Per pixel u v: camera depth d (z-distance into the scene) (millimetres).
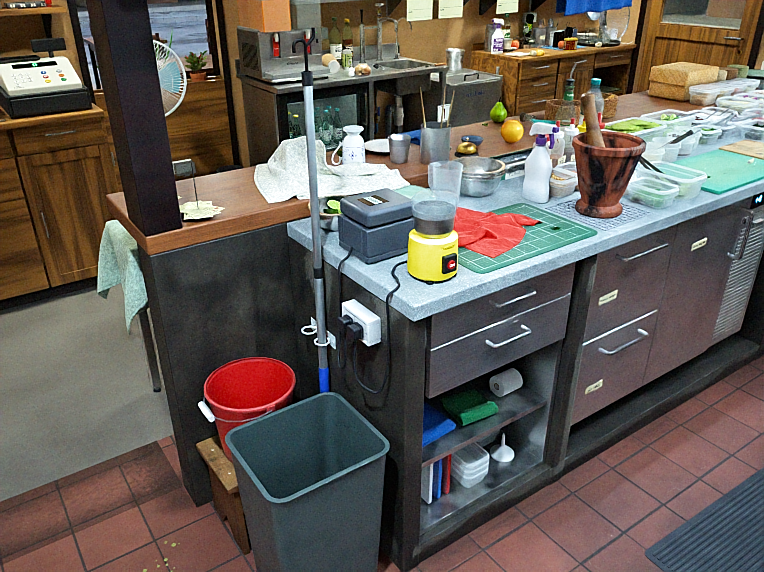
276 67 3741
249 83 3865
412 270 1545
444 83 4253
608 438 2308
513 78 4658
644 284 2088
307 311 1939
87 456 2331
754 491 2150
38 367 2830
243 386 1986
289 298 2002
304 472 1848
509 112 4778
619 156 1773
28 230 3157
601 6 1793
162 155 1613
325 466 1887
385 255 1648
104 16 1427
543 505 2108
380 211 1589
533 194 2012
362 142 2114
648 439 2384
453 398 2019
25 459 2320
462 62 4743
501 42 4740
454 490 2036
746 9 4504
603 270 1921
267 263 1909
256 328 1975
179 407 1924
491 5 4761
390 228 1623
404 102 4738
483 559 1925
